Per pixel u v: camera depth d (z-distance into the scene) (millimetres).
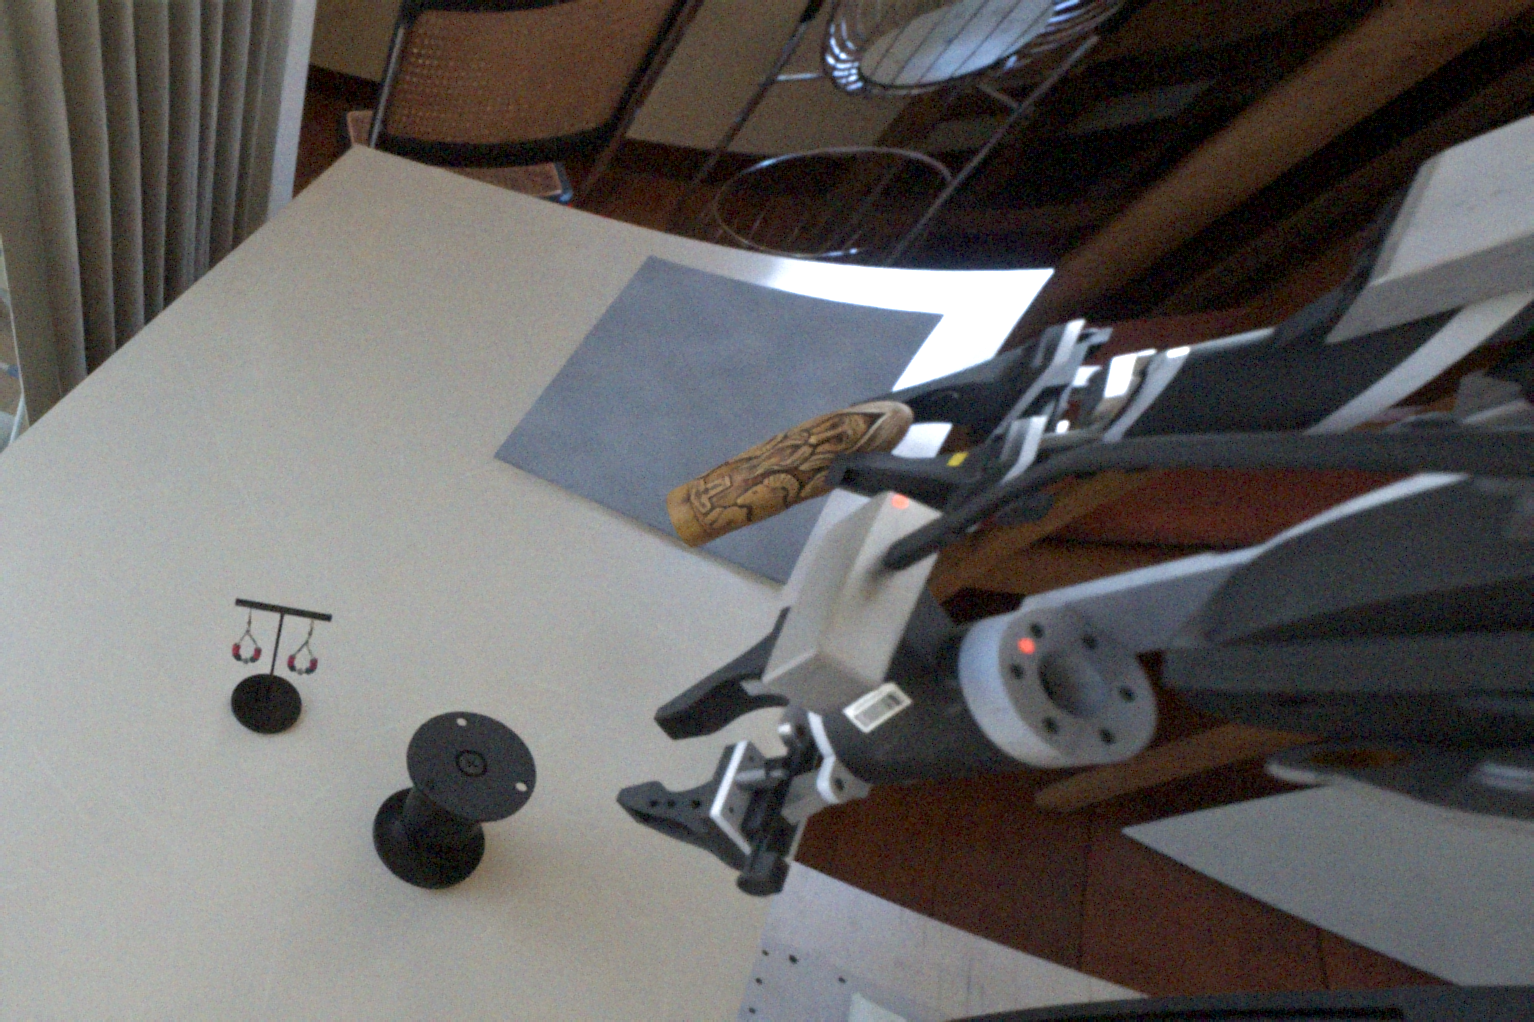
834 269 1015
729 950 595
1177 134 2271
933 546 305
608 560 784
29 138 1014
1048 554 1281
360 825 642
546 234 1069
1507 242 496
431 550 788
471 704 700
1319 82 1365
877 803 1549
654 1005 575
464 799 529
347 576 771
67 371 1300
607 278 1020
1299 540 289
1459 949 1410
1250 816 1441
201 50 1215
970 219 2094
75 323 1245
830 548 338
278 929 600
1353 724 285
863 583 313
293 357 933
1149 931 1442
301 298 991
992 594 1799
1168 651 283
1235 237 2275
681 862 629
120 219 1218
